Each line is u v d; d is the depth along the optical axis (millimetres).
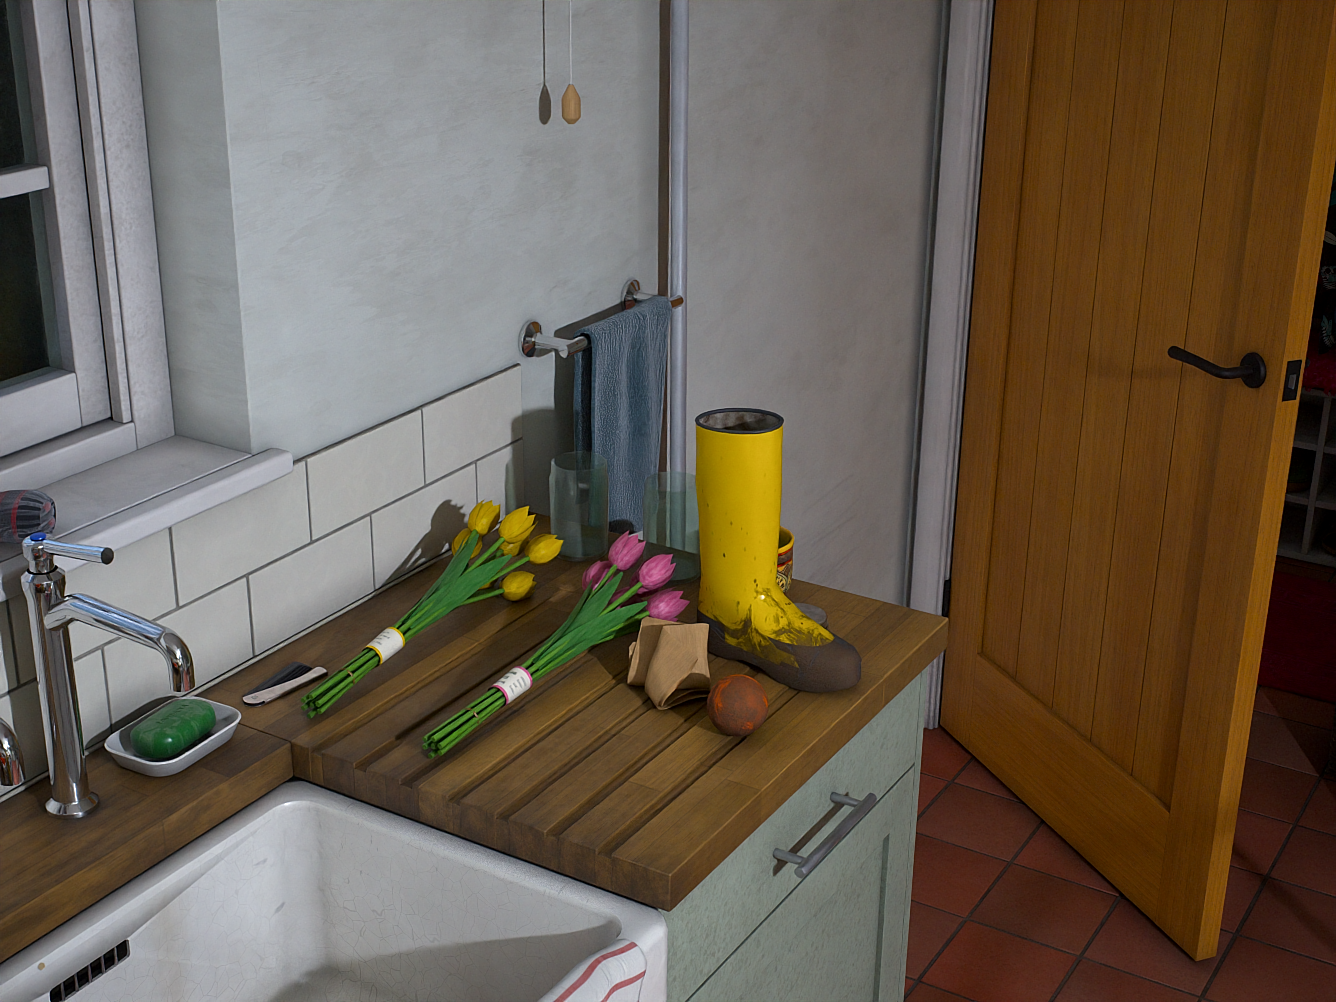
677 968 1707
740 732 1813
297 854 1812
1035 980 2937
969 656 3536
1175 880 2993
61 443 1850
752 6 2628
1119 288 2944
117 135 1813
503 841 1703
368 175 1983
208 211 1838
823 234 2984
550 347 2291
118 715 1814
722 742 1825
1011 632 3399
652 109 2453
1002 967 2967
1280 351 2587
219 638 1918
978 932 3055
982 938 3039
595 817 1692
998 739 3474
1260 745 3652
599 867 1649
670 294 2531
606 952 1558
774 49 2711
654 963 1604
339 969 1852
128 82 1811
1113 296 2962
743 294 2787
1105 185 2945
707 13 2524
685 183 2466
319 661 1972
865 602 2132
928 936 3042
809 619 1955
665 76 2464
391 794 1761
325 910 1834
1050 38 3033
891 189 3179
